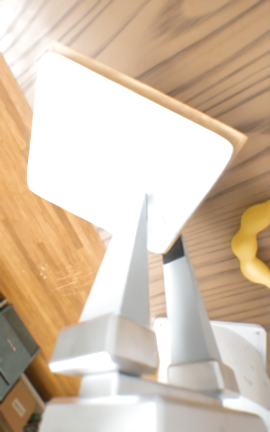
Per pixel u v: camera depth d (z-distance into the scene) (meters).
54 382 1.639
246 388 0.158
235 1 0.145
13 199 1.212
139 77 0.176
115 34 0.171
